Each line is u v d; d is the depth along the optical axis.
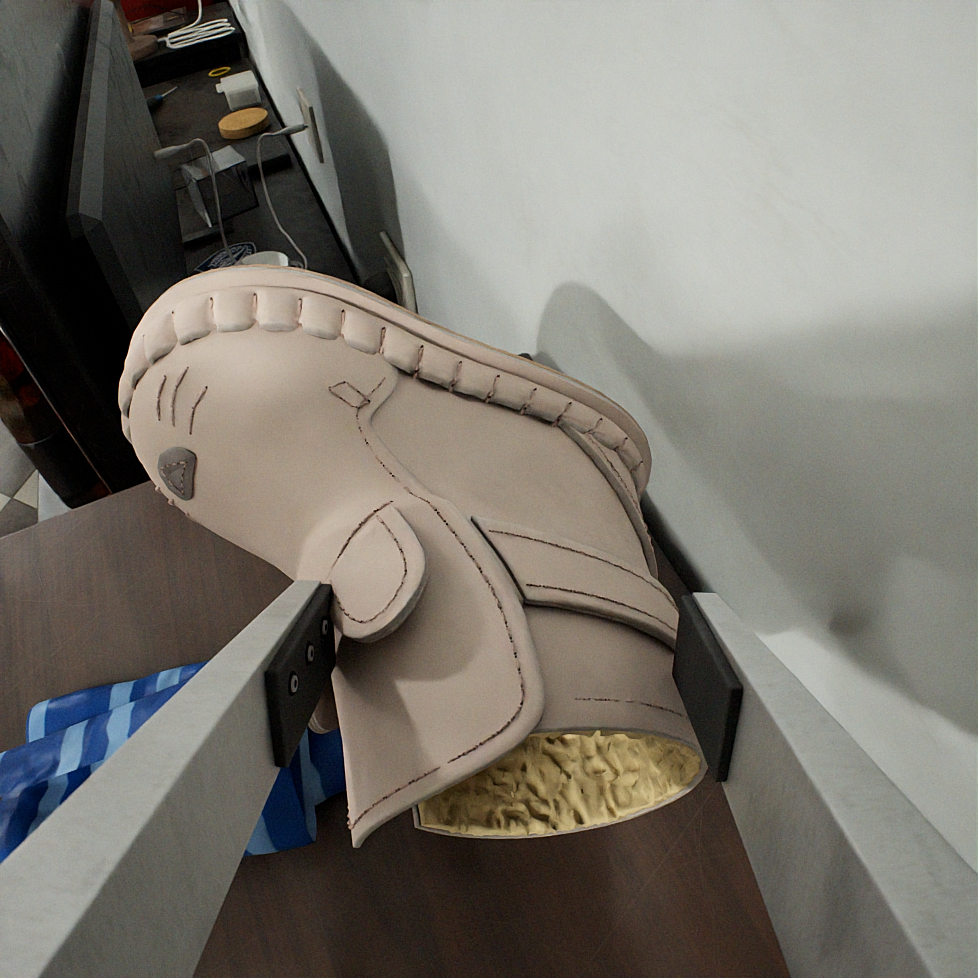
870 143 0.127
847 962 0.057
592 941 0.193
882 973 0.051
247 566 0.275
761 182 0.162
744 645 0.104
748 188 0.168
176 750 0.072
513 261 0.348
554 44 0.227
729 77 0.157
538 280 0.326
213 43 1.404
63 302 0.348
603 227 0.248
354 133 0.616
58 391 0.357
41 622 0.261
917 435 0.145
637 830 0.212
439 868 0.207
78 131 0.434
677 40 0.168
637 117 0.200
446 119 0.364
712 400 0.222
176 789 0.067
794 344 0.174
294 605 0.114
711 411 0.225
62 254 0.368
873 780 0.070
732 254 0.185
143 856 0.059
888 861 0.057
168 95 1.329
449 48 0.320
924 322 0.132
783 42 0.136
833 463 0.176
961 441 0.133
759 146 0.158
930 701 0.166
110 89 0.524
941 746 0.167
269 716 0.097
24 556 0.281
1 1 0.351
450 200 0.411
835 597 0.194
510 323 0.387
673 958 0.188
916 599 0.161
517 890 0.203
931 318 0.130
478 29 0.280
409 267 0.589
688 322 0.219
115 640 0.256
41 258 0.326
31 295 0.312
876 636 0.181
